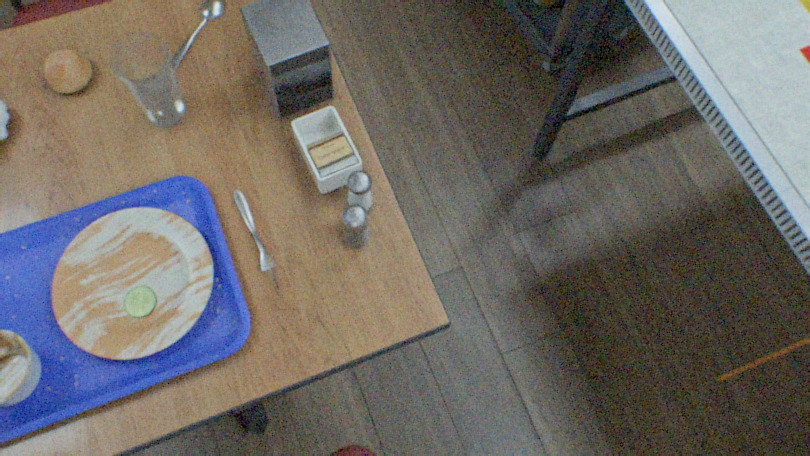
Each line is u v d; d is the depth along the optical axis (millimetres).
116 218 1057
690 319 1833
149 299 1017
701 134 2056
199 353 996
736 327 1829
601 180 1983
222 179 1115
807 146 1107
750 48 1178
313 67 1201
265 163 1129
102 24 1222
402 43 2139
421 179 1960
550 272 1867
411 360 1759
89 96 1164
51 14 1539
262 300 1040
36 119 1143
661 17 1200
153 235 1055
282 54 1033
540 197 1953
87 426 960
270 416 1692
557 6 2028
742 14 1206
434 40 2148
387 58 2115
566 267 1875
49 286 1032
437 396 1727
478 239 1896
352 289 1053
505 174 1977
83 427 959
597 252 1896
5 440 931
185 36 1219
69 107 1154
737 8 1211
